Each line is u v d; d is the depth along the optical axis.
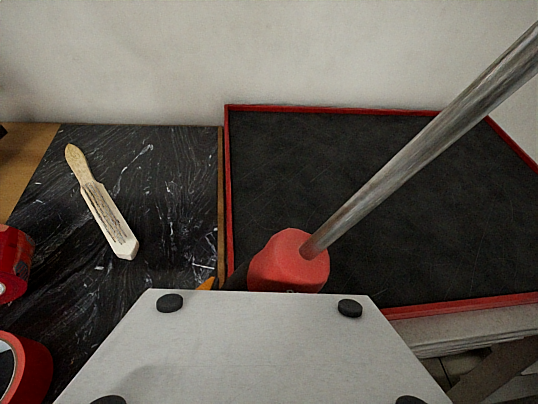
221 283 0.412
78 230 0.436
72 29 0.456
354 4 0.481
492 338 0.476
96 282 0.390
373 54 0.559
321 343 0.055
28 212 0.444
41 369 0.302
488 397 0.807
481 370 0.760
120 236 0.398
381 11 0.496
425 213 0.471
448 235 0.447
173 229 0.457
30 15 0.434
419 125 0.641
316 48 0.534
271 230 0.412
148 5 0.443
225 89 0.578
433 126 0.051
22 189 0.471
